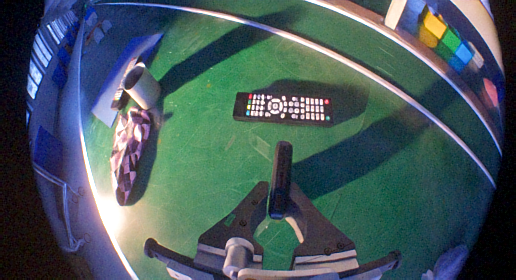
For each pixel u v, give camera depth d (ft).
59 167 3.043
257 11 1.642
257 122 1.041
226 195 0.846
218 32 1.525
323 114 0.951
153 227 0.741
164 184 0.881
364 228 0.675
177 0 2.171
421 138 0.846
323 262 0.219
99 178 0.880
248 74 1.227
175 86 1.252
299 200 0.400
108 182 0.870
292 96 1.025
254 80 1.196
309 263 0.221
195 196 0.847
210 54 1.380
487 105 0.744
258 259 0.228
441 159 0.728
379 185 0.772
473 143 0.656
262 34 1.437
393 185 0.751
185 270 0.191
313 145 0.941
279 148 0.474
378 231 0.646
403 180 0.749
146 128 1.034
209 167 0.927
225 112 1.093
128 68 1.371
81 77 1.802
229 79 1.222
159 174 0.913
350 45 1.308
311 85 1.136
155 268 0.603
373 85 1.096
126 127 1.025
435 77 1.083
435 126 0.860
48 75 4.996
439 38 1.392
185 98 1.181
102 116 1.196
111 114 1.189
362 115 0.994
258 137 0.995
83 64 2.074
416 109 0.958
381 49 1.276
